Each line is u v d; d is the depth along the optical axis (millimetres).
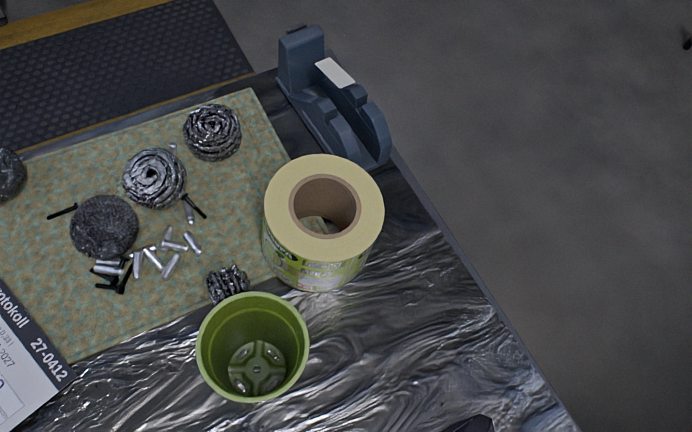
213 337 654
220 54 2032
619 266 1805
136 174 770
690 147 2041
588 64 2175
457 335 768
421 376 739
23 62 1942
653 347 1696
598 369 1651
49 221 783
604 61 2189
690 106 2127
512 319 1695
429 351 755
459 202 1856
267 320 689
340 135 796
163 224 796
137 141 851
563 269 1783
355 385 727
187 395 704
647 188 1946
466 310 785
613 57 2202
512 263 1776
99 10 2072
